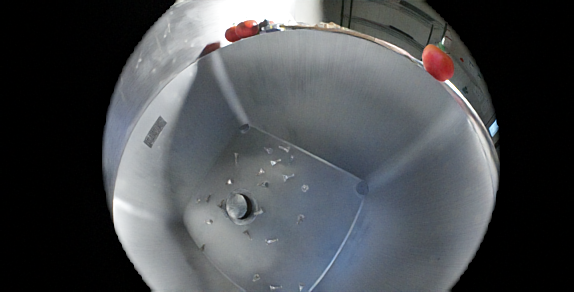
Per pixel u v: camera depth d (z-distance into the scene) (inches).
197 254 6.66
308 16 13.80
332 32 3.05
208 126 10.94
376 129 6.45
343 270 5.94
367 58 3.41
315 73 5.64
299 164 13.60
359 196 11.59
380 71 3.56
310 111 8.58
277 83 7.66
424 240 1.99
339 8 16.63
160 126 4.87
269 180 12.76
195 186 11.69
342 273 5.70
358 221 9.76
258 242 9.51
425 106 3.07
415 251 2.07
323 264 8.32
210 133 11.65
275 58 5.71
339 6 15.54
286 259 8.70
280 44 4.65
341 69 4.67
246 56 6.19
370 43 2.68
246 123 16.38
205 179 12.71
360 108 6.02
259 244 9.41
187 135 8.58
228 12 3.48
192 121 8.55
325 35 3.34
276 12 7.75
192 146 9.73
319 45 3.98
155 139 4.66
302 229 10.28
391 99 4.32
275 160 13.90
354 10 17.70
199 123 9.55
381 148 7.35
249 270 7.72
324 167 13.35
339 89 5.79
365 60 3.56
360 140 8.09
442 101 2.04
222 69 8.12
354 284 3.70
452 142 2.08
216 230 9.67
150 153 4.34
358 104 5.89
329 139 10.13
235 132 15.73
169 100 4.83
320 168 13.31
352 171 12.19
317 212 11.06
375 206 8.34
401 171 6.59
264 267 8.10
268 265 8.26
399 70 2.87
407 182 5.51
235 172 13.23
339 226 10.24
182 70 4.91
